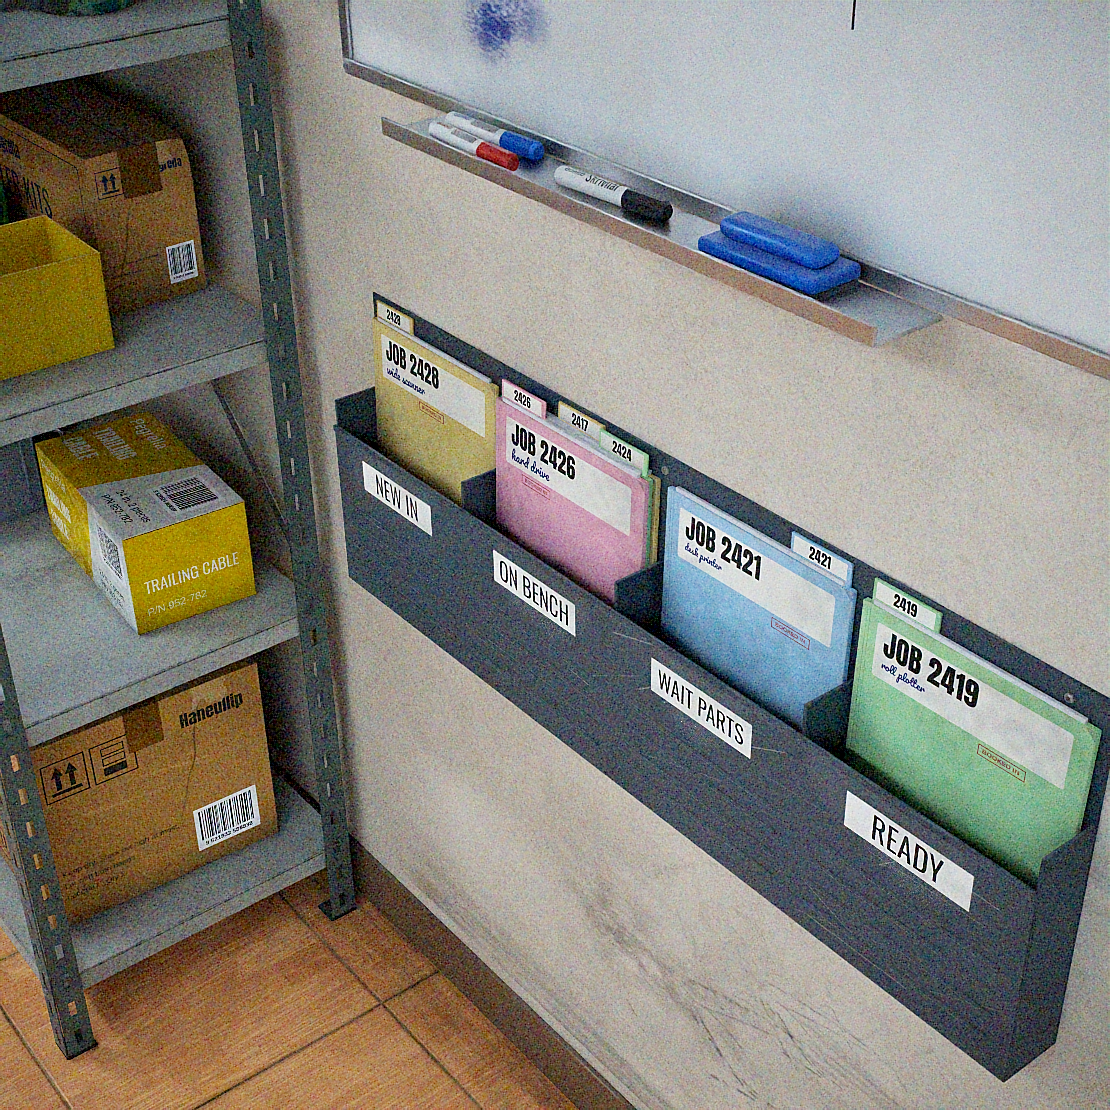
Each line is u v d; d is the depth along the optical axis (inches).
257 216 73.29
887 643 53.33
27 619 84.05
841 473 53.02
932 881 52.12
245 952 92.82
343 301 75.01
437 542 70.13
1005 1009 51.46
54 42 65.54
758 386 54.75
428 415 71.38
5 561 88.71
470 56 60.23
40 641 82.41
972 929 51.41
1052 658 48.60
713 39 50.22
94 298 73.80
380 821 91.66
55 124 78.56
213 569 83.45
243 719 88.52
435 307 68.98
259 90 70.89
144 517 81.45
